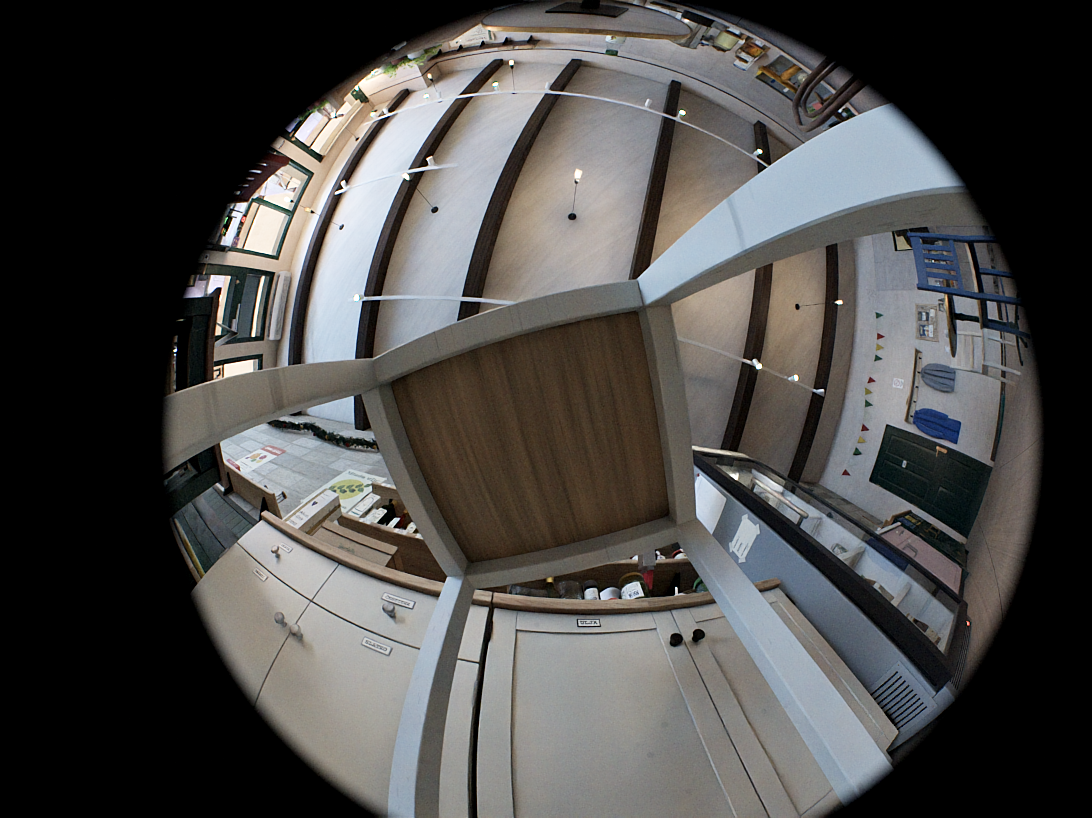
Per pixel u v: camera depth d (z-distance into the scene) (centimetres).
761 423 313.5
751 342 266.3
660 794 12.6
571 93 125.2
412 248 185.4
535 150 171.0
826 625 46.3
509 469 33.6
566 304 25.8
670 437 32.2
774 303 268.4
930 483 155.9
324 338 185.6
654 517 39.6
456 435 31.1
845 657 34.1
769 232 8.1
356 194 130.3
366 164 112.4
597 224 215.1
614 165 191.8
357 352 191.3
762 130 160.1
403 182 139.0
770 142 181.1
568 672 38.1
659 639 49.2
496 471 33.4
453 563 32.6
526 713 27.2
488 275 214.3
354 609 31.6
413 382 28.1
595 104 149.3
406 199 154.0
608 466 35.8
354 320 192.3
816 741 5.1
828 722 5.9
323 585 31.2
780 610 57.6
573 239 217.1
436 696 14.8
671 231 227.0
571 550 36.6
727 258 11.8
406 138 115.4
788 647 14.6
